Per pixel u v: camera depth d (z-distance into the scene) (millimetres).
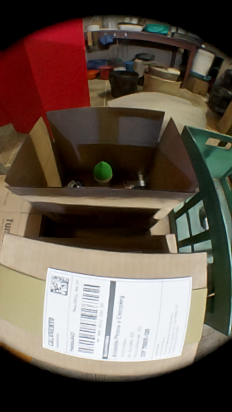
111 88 1030
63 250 130
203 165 235
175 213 376
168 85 847
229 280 139
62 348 79
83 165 464
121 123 313
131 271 121
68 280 115
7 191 379
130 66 1304
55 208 284
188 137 280
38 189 184
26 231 323
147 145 368
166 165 301
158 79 821
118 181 488
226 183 447
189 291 107
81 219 350
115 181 488
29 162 258
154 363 69
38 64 405
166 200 209
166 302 104
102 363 72
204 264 120
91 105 1068
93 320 97
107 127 325
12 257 123
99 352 79
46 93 573
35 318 93
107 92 1219
